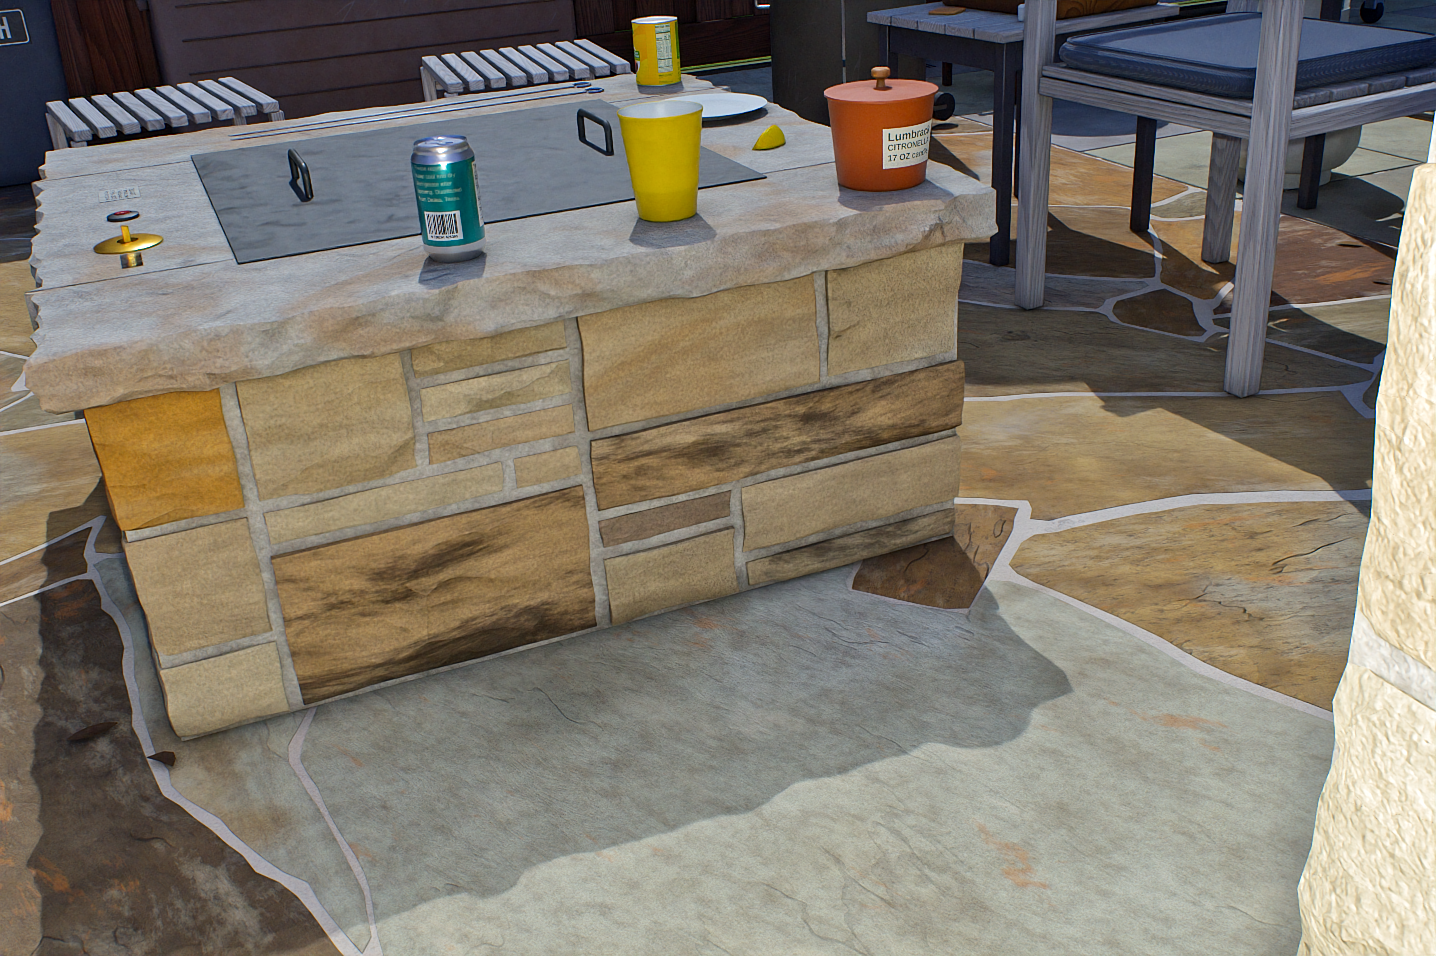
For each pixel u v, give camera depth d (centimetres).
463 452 152.5
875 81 168.1
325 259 152.3
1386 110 210.5
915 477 177.3
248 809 141.5
